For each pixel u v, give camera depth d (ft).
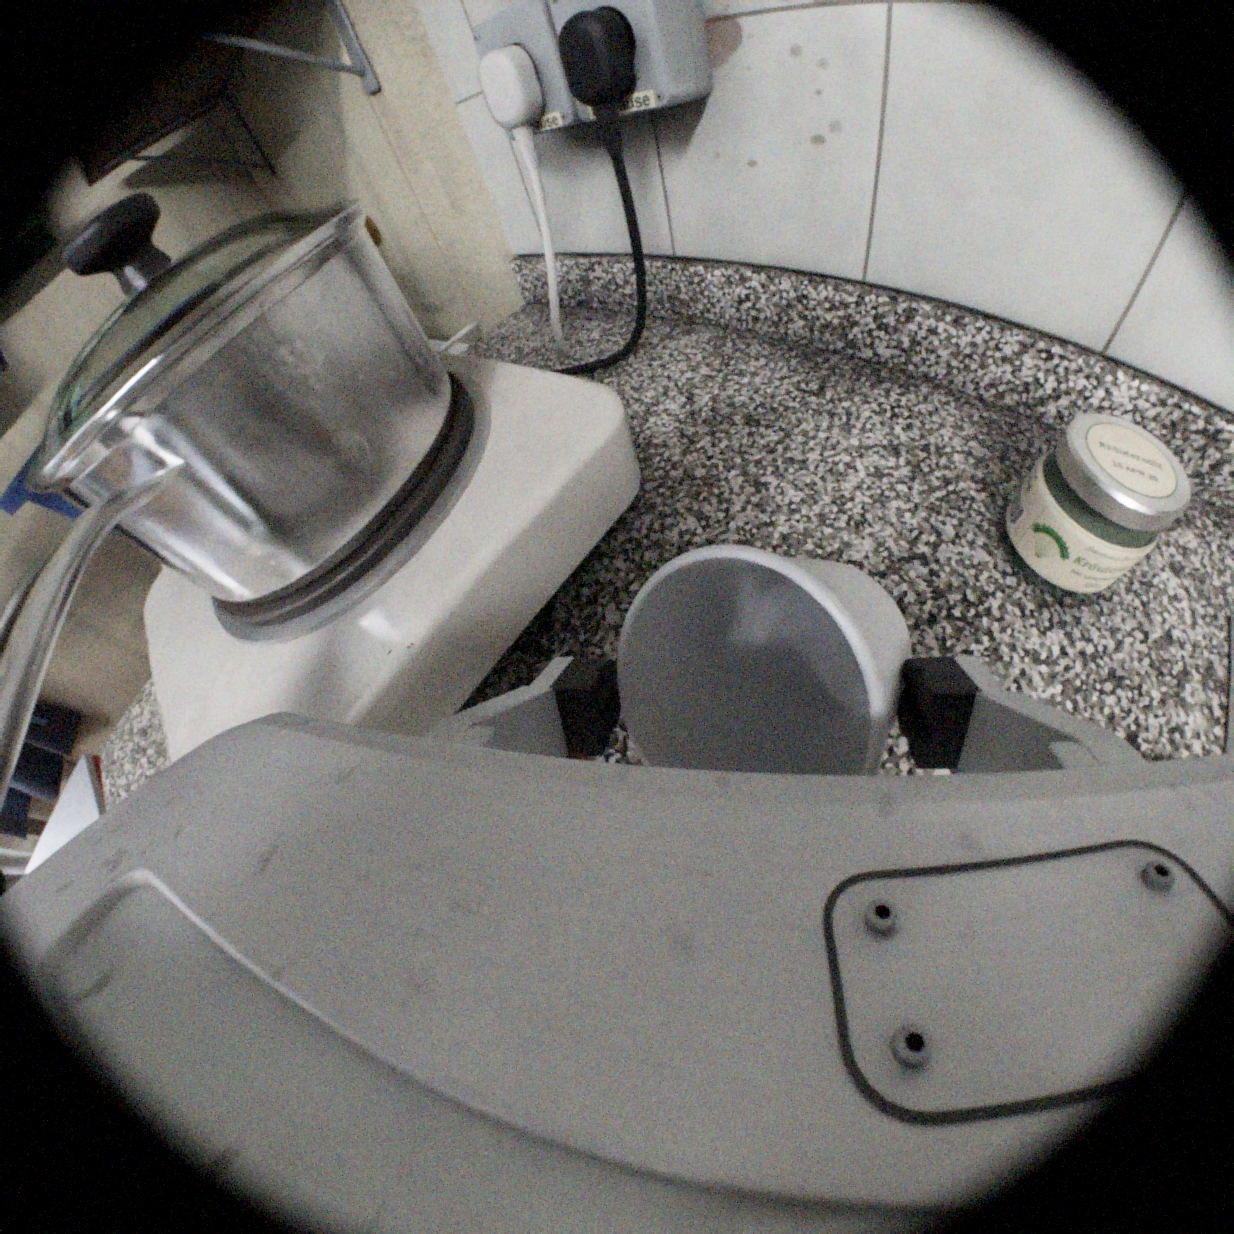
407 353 0.508
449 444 0.605
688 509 0.764
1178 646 0.430
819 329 0.874
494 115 0.658
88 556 0.240
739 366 0.943
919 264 0.646
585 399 0.639
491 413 0.683
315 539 0.483
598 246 1.074
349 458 0.463
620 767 0.171
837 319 0.826
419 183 1.225
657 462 0.840
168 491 0.346
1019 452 0.661
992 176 0.452
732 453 0.808
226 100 1.193
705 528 0.736
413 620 0.502
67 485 0.296
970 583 0.575
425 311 1.948
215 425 0.336
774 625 0.427
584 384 0.662
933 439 0.720
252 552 0.448
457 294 1.683
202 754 0.197
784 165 0.647
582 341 1.158
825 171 0.614
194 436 0.328
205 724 0.509
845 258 0.731
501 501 0.566
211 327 0.280
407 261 1.671
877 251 0.679
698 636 0.387
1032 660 0.497
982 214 0.507
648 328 1.117
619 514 0.715
